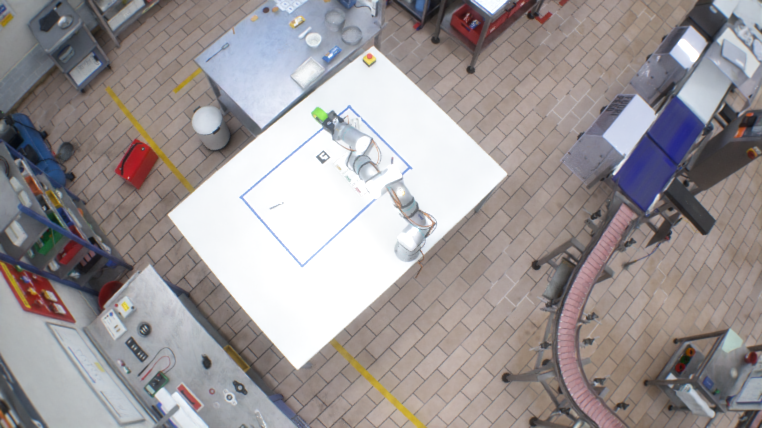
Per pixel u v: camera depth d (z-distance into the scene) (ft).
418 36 16.284
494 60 16.175
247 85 12.493
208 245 11.325
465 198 11.874
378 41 13.744
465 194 11.899
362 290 11.220
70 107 15.178
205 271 13.999
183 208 11.524
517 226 14.731
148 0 15.476
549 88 16.003
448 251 14.455
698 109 12.788
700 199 15.247
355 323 13.820
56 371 7.686
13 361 6.517
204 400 10.307
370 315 13.895
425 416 13.214
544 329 13.963
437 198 11.845
